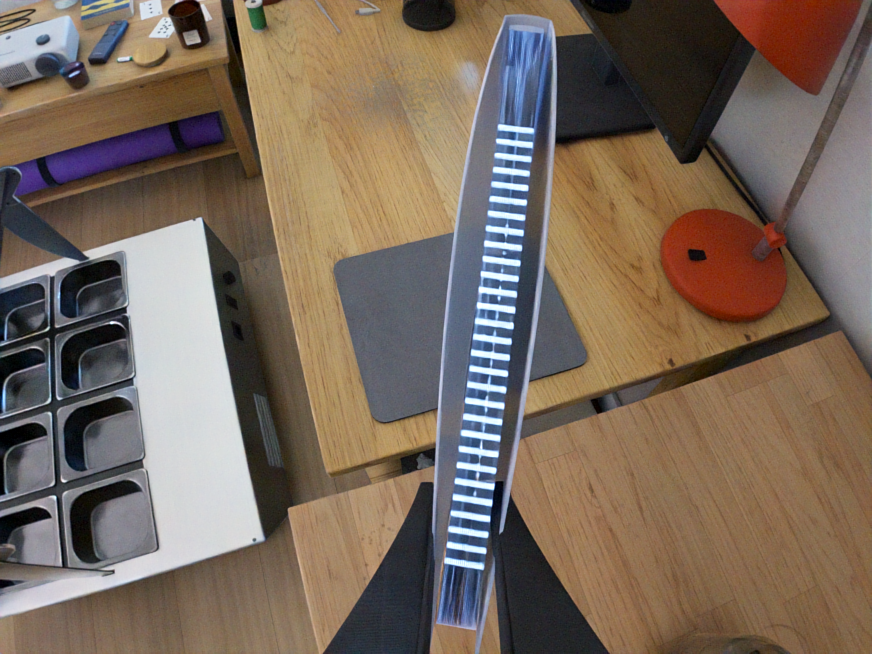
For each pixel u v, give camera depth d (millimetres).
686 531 469
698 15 454
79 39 1281
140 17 1322
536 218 184
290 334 1377
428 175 654
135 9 1341
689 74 490
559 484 487
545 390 529
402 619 102
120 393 1069
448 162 665
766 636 426
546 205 143
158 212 1553
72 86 1190
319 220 619
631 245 614
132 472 996
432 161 665
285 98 715
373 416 509
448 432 191
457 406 271
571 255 604
